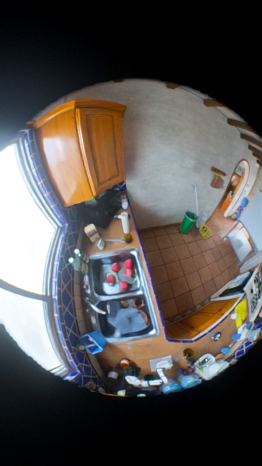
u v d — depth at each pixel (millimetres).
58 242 573
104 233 1006
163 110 286
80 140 266
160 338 413
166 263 1721
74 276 627
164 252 1859
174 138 657
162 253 1848
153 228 2185
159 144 747
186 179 1238
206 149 715
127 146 738
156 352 323
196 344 298
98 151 417
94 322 489
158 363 224
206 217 1868
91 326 461
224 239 1991
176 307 1222
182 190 1428
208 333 338
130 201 1457
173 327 811
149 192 1381
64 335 206
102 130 303
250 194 1423
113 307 671
